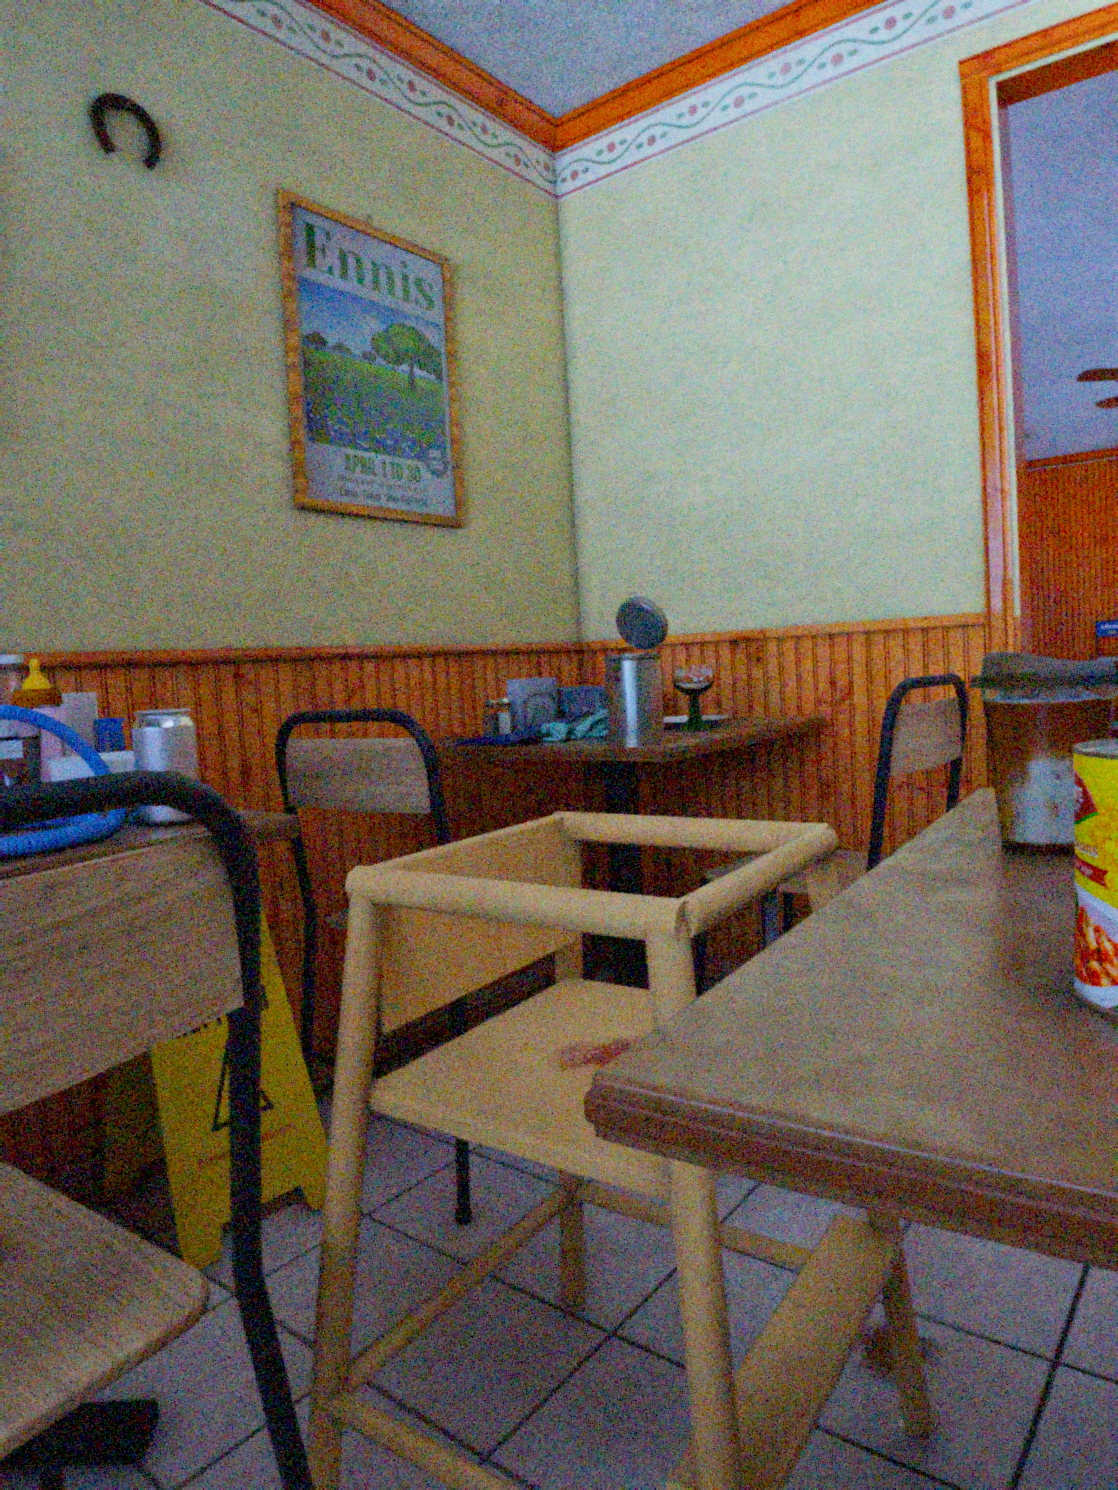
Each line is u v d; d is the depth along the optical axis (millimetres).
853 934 475
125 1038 533
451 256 2288
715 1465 620
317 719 1564
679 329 2424
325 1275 840
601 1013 1005
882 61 2036
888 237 2072
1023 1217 248
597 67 2322
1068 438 6845
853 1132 277
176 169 1706
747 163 2262
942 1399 1053
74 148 1553
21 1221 738
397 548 2155
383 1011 843
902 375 2085
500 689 2438
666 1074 324
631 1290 1293
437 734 2260
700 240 2361
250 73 1826
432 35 2162
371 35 2064
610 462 2596
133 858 543
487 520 2397
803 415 2239
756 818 2420
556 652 2624
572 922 696
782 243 2228
